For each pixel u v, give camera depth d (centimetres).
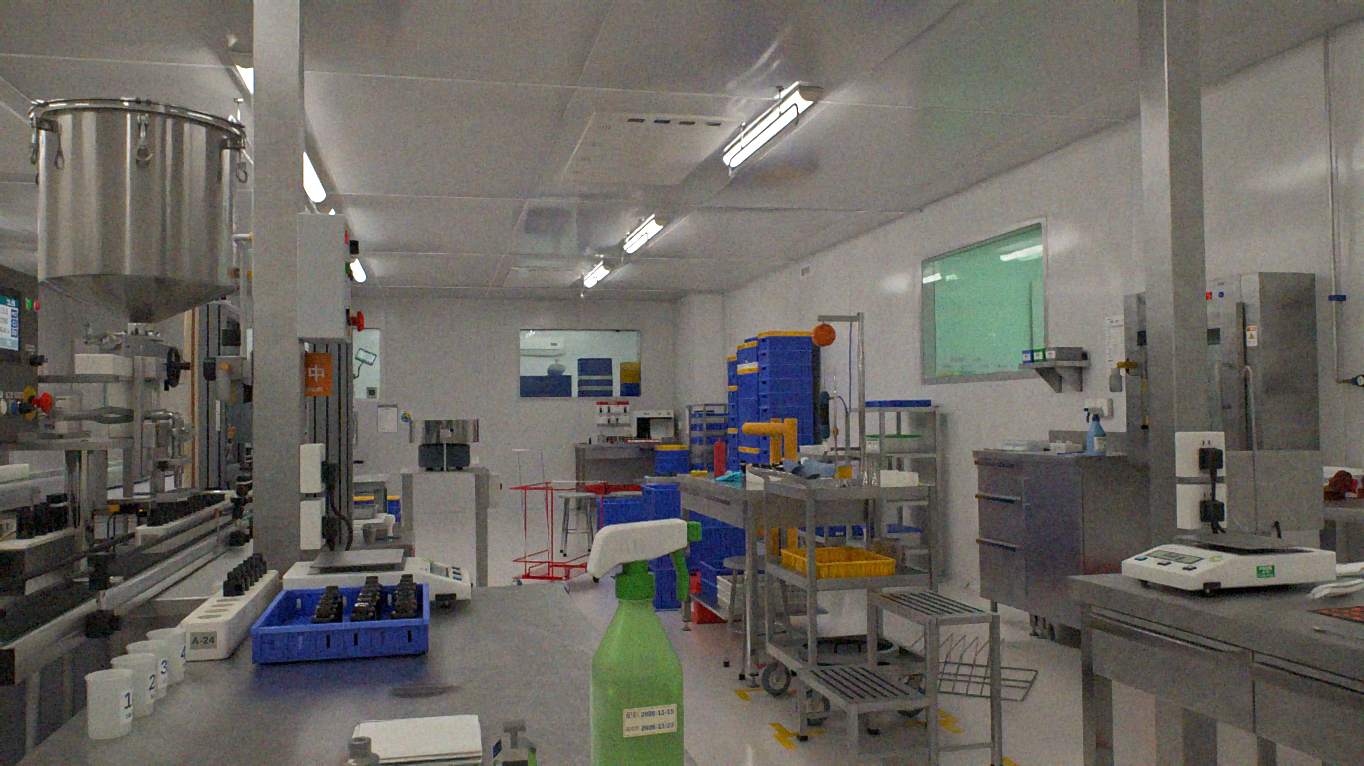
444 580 165.4
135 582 166.5
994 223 611.8
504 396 1210.9
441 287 1097.6
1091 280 521.7
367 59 396.6
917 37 380.1
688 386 1185.3
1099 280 515.4
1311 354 387.3
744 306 1105.0
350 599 158.1
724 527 592.6
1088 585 183.8
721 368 1175.3
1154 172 204.0
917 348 710.3
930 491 370.5
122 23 356.9
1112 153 504.8
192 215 219.5
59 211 212.1
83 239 210.5
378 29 366.0
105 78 414.1
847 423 712.1
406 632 132.5
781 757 329.3
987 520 534.1
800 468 438.3
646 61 402.7
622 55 395.7
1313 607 157.0
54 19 352.3
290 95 183.1
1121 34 378.9
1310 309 387.8
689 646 488.7
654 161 554.7
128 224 211.7
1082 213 528.6
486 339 1208.2
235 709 108.9
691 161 555.7
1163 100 201.3
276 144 182.4
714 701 394.6
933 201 677.8
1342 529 377.4
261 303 181.1
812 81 429.4
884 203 682.6
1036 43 387.4
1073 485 461.9
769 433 642.5
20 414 186.4
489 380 1207.6
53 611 139.3
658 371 1253.0
